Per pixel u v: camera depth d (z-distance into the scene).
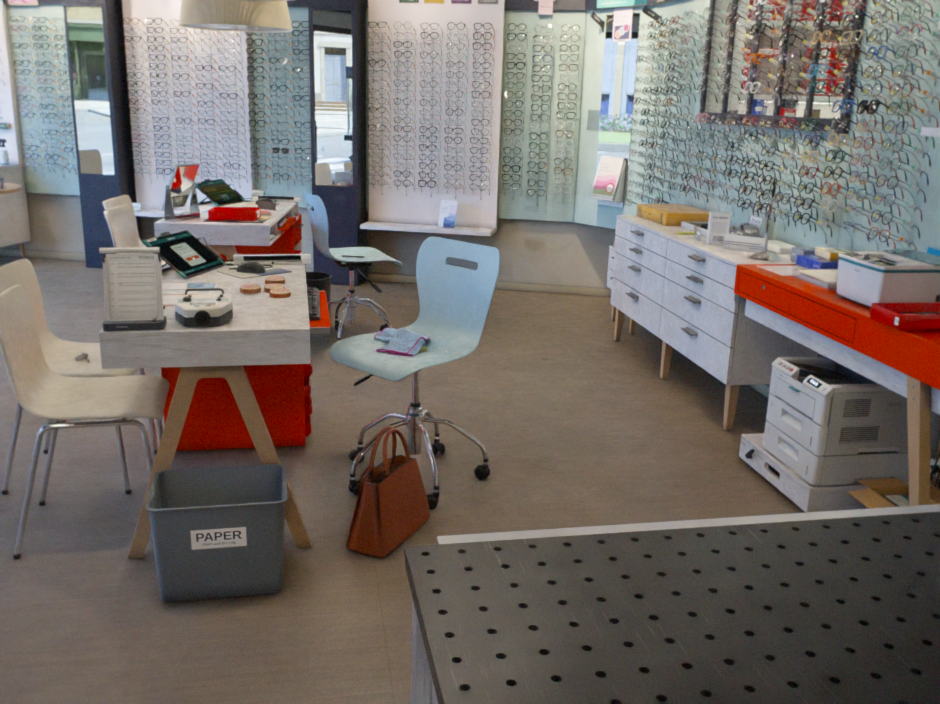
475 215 6.735
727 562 1.262
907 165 3.397
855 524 1.394
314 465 3.560
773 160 4.379
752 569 1.245
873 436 3.183
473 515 3.175
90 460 3.543
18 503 3.162
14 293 2.892
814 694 0.983
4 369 4.638
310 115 6.616
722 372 4.015
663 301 4.676
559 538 1.316
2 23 7.056
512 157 6.624
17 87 7.093
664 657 1.041
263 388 3.641
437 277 3.485
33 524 3.014
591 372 4.891
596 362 5.081
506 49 6.387
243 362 2.621
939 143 3.222
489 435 3.933
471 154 6.621
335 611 2.561
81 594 2.608
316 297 3.237
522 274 6.887
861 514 1.431
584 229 6.706
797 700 0.973
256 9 4.696
